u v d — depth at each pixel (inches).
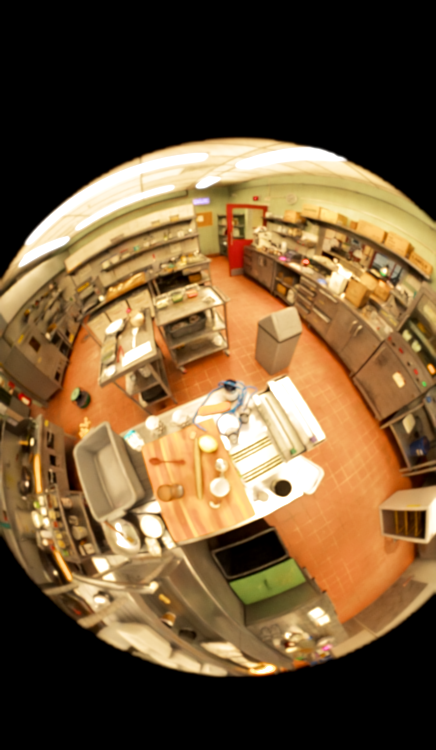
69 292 98.70
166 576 15.45
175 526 25.34
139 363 46.01
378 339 52.77
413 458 53.00
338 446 68.11
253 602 24.88
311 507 57.86
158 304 55.31
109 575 17.40
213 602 17.92
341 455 66.32
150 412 74.24
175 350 81.74
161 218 51.77
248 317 103.51
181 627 8.95
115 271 71.48
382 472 60.90
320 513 56.38
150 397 66.87
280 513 57.64
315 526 54.12
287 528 54.74
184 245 80.91
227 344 80.52
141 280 72.57
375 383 62.94
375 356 55.54
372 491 57.65
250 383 81.79
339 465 64.50
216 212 105.87
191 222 64.33
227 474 29.79
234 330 97.79
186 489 28.52
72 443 67.92
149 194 37.78
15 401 53.25
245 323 100.64
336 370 85.48
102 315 76.92
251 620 17.03
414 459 52.68
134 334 52.36
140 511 27.43
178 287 92.74
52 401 80.90
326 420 73.42
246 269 122.01
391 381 53.15
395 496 50.76
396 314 51.72
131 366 45.16
